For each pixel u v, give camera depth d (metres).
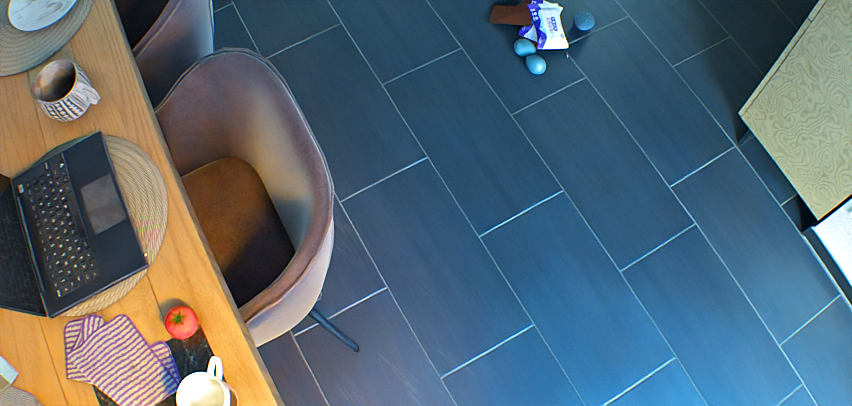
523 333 1.864
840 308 1.875
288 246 1.476
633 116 2.154
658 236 1.982
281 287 1.170
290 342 1.852
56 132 1.269
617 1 2.355
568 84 2.203
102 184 1.198
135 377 1.058
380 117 2.149
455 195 2.038
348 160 2.086
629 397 1.784
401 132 2.127
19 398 1.033
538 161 2.085
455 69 2.225
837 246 1.850
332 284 1.923
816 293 1.897
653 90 2.197
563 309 1.892
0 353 1.075
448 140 2.115
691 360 1.823
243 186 1.530
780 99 1.823
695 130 2.134
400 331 1.867
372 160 2.086
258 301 1.194
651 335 1.856
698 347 1.838
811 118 1.732
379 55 2.249
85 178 1.204
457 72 2.220
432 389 1.800
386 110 2.160
